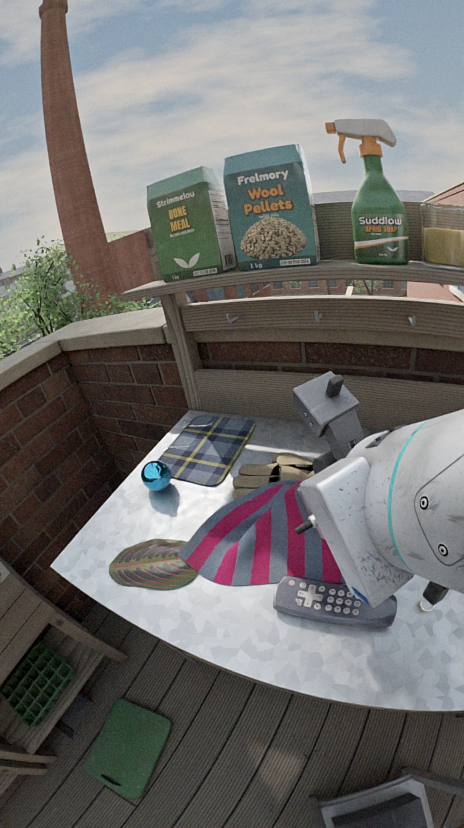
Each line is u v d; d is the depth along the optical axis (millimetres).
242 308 566
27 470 865
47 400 928
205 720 672
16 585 523
